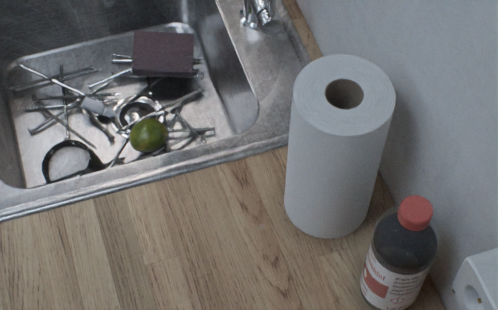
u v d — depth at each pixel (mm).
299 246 1033
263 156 1108
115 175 1087
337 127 853
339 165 896
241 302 991
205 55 1422
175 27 1464
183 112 1359
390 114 864
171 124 1338
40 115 1354
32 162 1303
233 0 1265
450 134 852
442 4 792
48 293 995
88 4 1379
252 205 1066
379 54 990
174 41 1362
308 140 882
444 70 826
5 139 1245
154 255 1025
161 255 1025
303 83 885
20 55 1416
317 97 875
